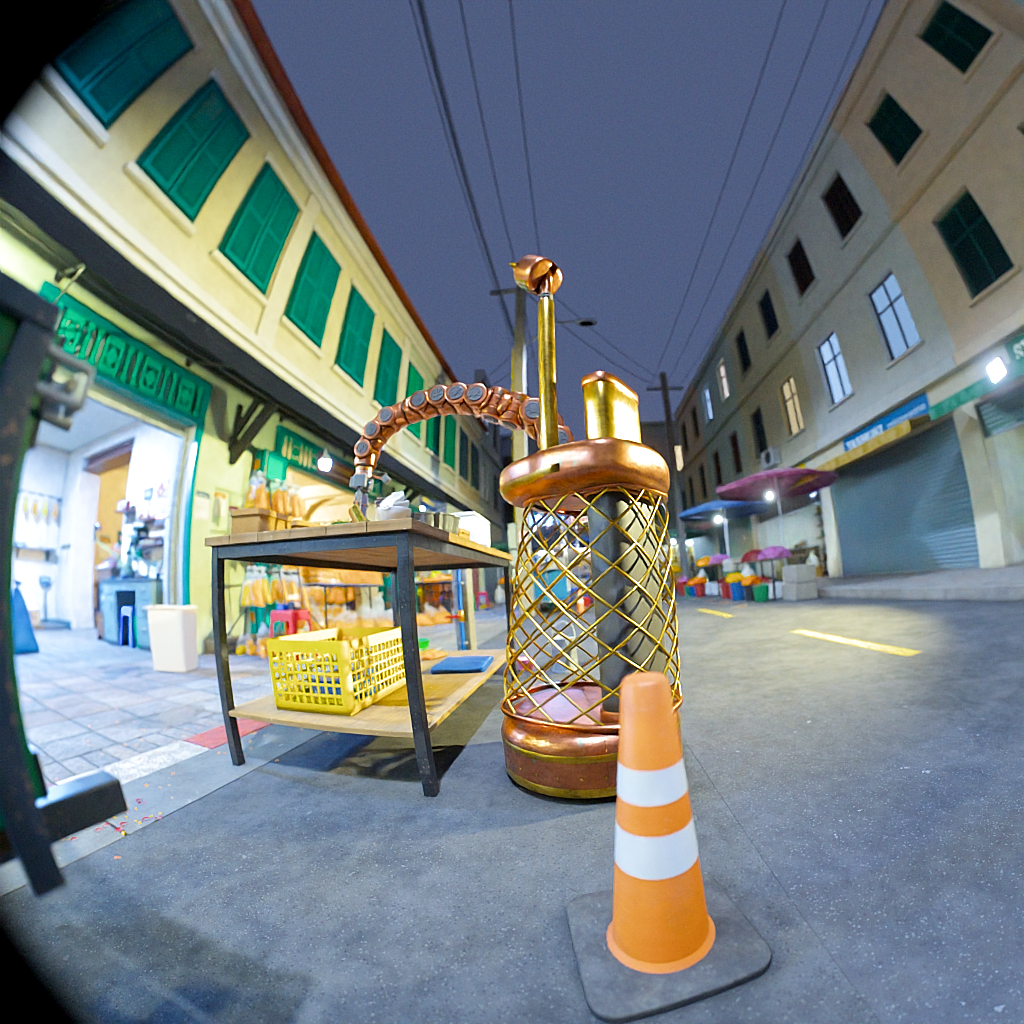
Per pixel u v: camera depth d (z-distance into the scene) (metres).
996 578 2.999
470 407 1.252
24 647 1.017
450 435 11.621
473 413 1.302
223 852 0.443
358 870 0.536
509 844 0.702
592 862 0.640
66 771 0.363
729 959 0.347
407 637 0.950
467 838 0.713
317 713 0.986
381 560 1.827
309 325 4.445
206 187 1.927
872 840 0.545
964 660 1.410
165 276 1.843
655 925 0.368
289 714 0.937
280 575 3.102
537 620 6.386
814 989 0.268
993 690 1.006
